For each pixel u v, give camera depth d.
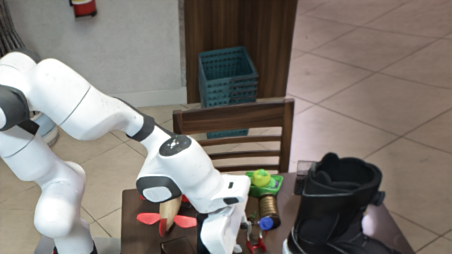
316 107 3.085
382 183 2.439
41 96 0.910
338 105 3.054
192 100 3.420
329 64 3.479
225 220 0.992
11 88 0.898
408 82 3.095
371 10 4.022
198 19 3.015
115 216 2.646
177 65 3.279
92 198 2.815
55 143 3.393
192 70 3.261
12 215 2.838
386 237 1.233
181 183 0.960
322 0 4.405
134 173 2.926
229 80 2.723
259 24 2.959
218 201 0.969
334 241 1.102
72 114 0.915
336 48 3.645
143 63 3.320
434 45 3.371
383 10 3.970
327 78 3.335
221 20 2.990
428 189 2.347
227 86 2.749
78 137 0.960
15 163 1.072
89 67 3.430
